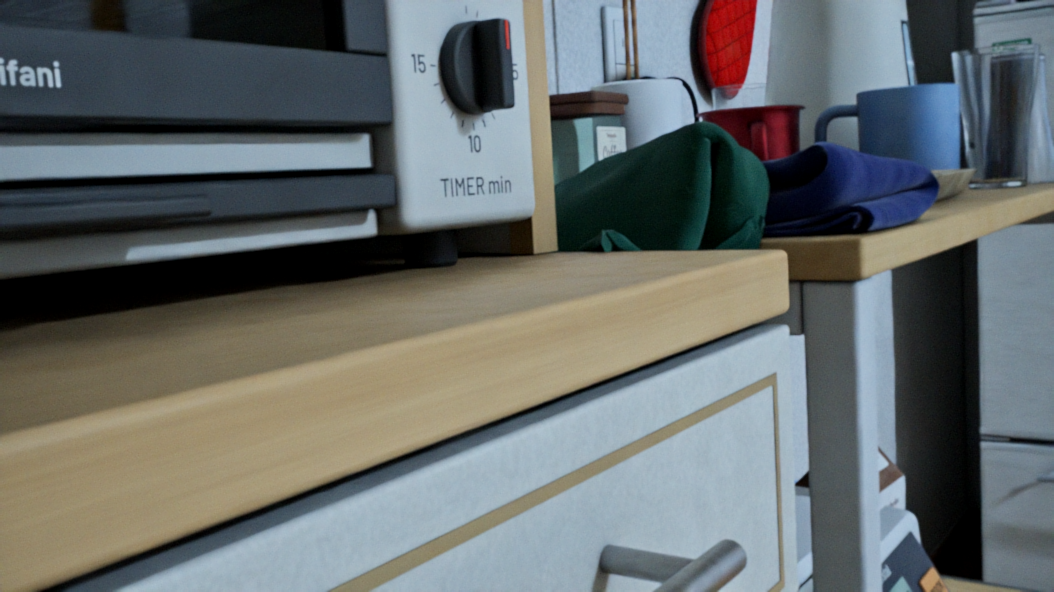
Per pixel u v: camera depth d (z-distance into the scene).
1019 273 1.805
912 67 0.987
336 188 0.332
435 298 0.301
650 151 0.483
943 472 2.314
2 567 0.150
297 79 0.318
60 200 0.256
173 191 0.282
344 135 0.351
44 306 0.353
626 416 0.299
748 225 0.458
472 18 0.388
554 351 0.268
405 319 0.257
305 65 0.321
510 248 0.455
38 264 0.264
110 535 0.165
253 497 0.188
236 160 0.314
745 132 0.842
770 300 0.386
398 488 0.220
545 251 0.456
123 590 0.168
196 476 0.178
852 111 0.876
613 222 0.484
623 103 0.895
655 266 0.361
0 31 0.243
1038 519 1.836
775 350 0.391
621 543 0.297
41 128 0.384
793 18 0.985
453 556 0.235
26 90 0.248
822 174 0.460
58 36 0.255
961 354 2.443
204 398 0.179
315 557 0.201
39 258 0.264
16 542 0.152
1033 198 0.756
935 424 2.252
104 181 0.455
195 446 0.178
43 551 0.155
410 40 0.360
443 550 0.232
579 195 0.514
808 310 0.452
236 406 0.185
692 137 0.453
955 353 2.395
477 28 0.378
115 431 0.165
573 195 0.523
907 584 0.681
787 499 0.403
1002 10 1.774
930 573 0.709
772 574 0.391
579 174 0.555
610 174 0.517
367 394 0.212
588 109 0.849
